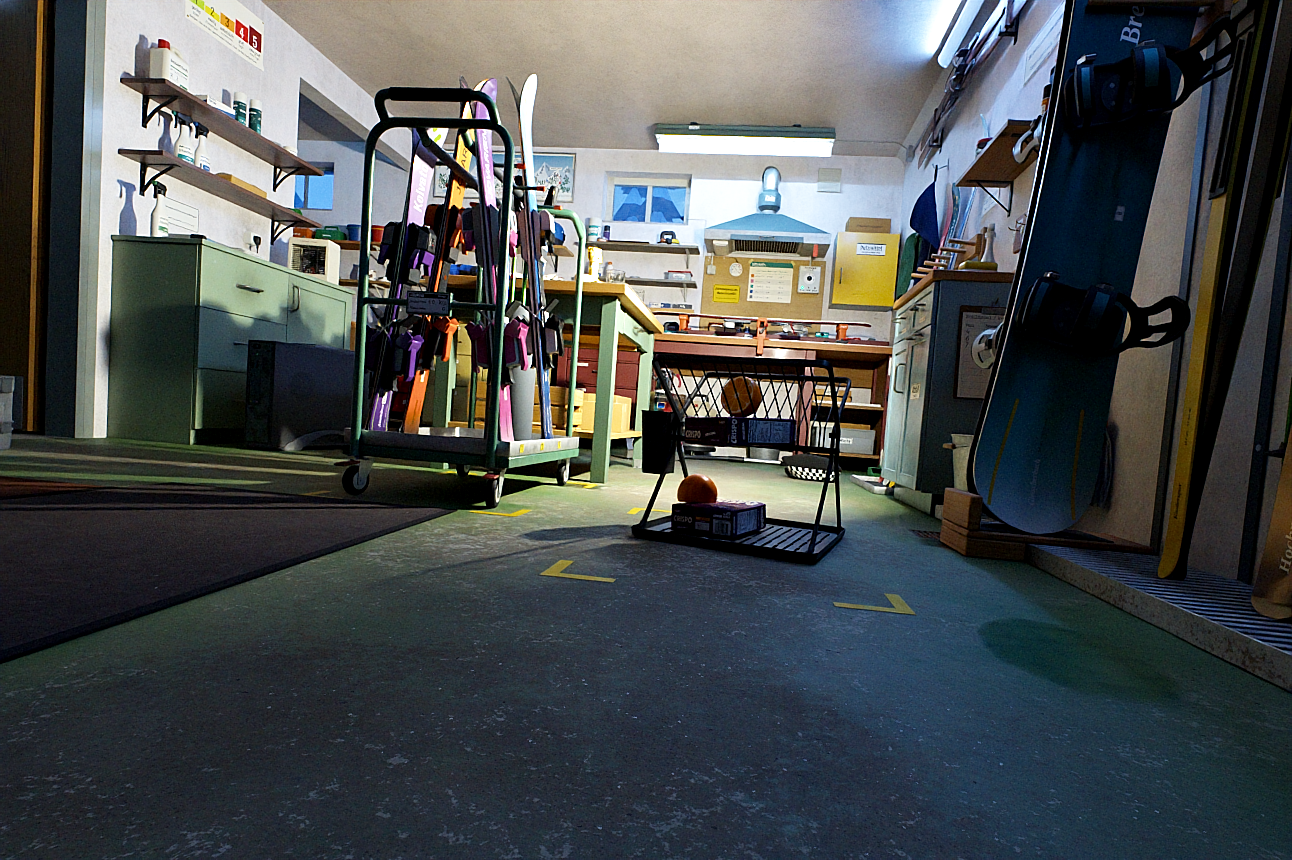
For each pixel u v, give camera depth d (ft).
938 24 10.942
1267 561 3.297
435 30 12.254
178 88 9.457
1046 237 5.139
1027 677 2.533
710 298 16.879
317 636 2.394
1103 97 4.999
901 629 3.038
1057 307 5.107
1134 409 5.686
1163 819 1.613
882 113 14.108
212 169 11.011
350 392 10.777
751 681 2.284
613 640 2.592
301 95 15.372
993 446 5.277
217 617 2.511
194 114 10.246
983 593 3.896
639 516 5.884
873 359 15.802
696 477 5.212
